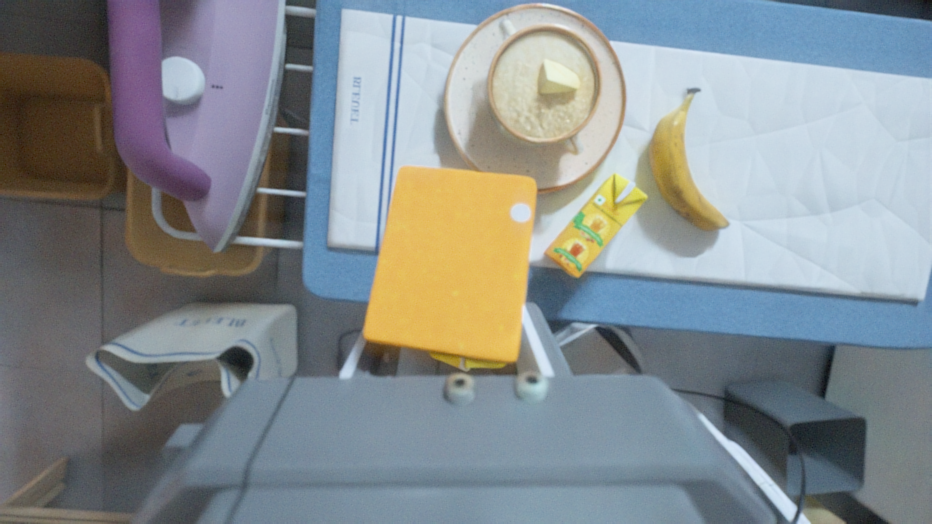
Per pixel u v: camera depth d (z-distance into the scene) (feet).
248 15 1.171
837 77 1.384
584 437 0.228
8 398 4.539
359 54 1.323
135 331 3.571
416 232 0.346
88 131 4.195
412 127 1.360
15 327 4.445
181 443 0.275
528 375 0.264
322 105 1.350
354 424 0.238
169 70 1.104
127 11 0.904
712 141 1.398
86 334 4.479
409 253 0.342
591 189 1.405
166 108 1.140
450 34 1.327
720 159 1.406
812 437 4.459
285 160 4.172
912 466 3.804
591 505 0.199
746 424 4.441
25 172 4.224
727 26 1.360
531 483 0.209
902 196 1.441
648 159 1.398
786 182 1.423
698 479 0.209
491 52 1.306
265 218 3.614
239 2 1.141
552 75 1.148
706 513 0.220
